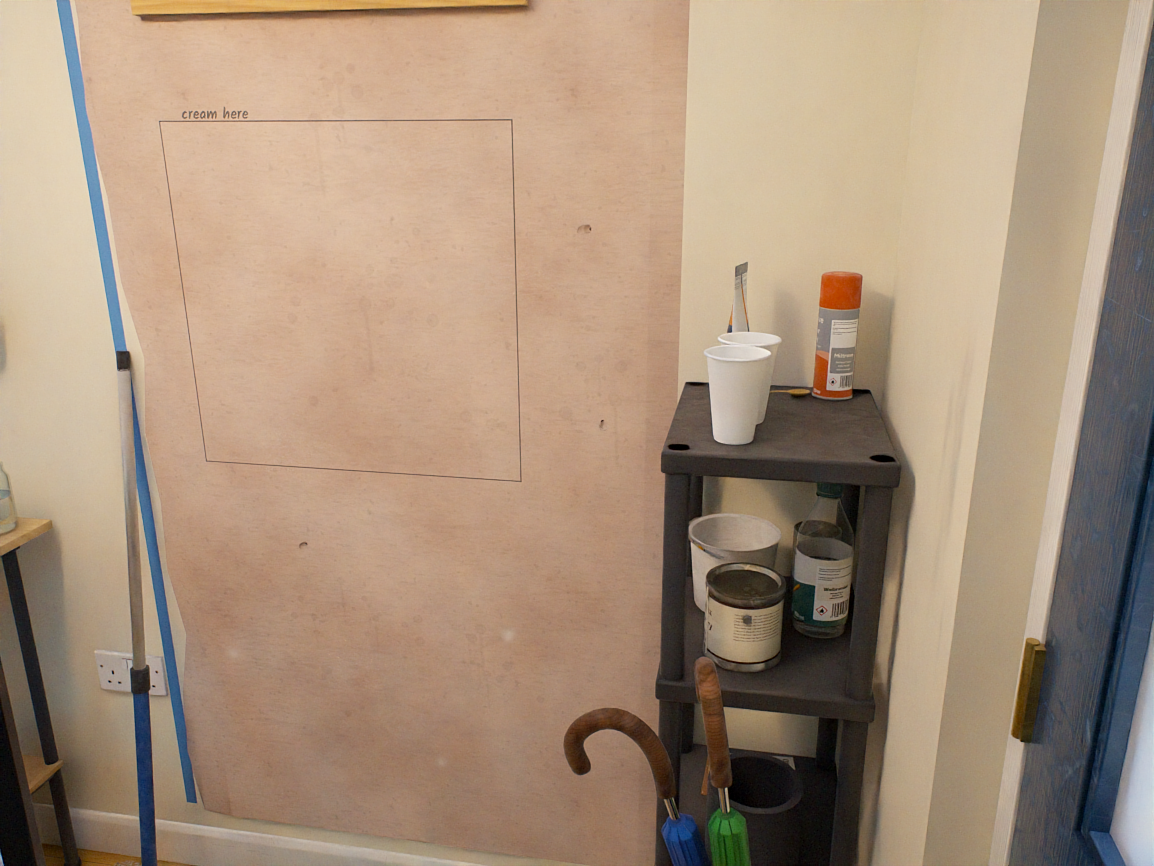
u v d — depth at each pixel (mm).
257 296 1549
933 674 934
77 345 1652
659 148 1357
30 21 1487
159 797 1947
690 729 1606
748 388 1116
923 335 1095
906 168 1305
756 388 1123
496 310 1477
